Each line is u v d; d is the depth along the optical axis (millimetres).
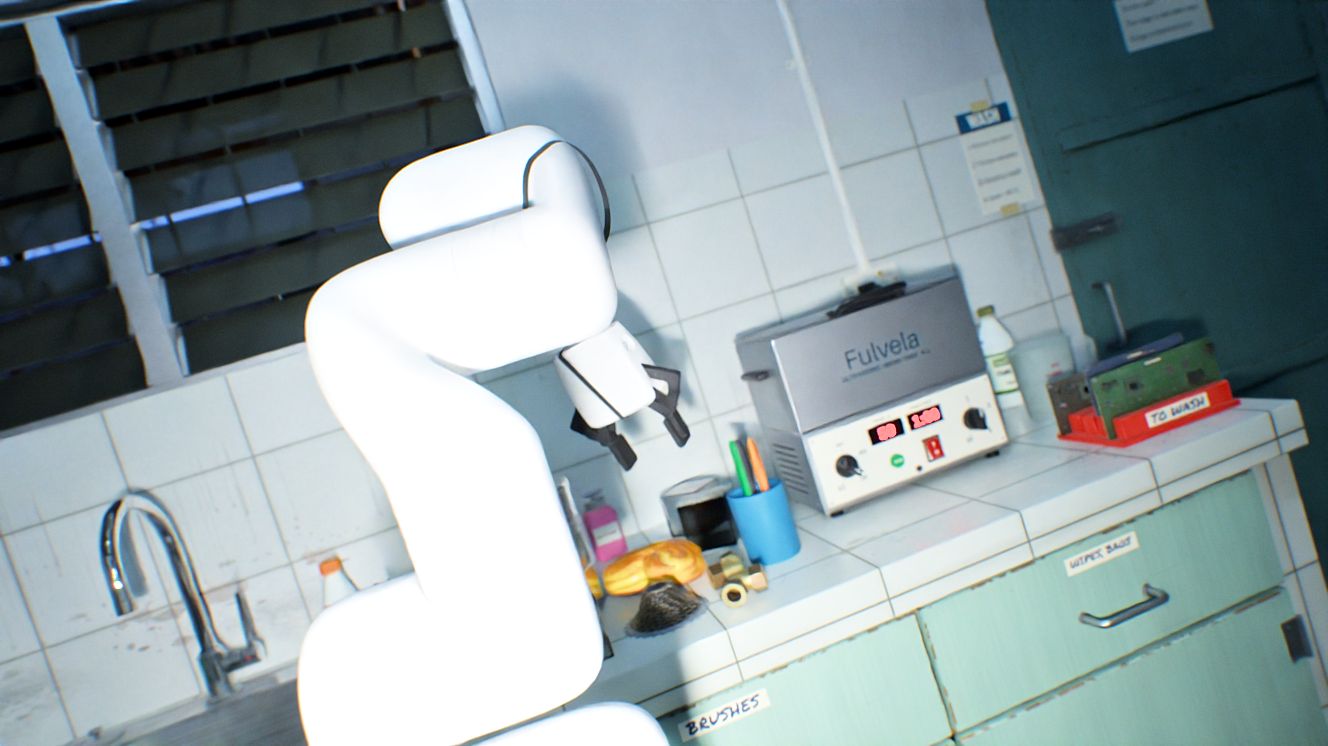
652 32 1540
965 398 1232
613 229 1514
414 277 439
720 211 1558
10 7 1329
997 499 1059
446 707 395
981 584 988
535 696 407
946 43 1668
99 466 1331
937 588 966
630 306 1519
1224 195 1823
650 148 1535
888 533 1061
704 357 1547
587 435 957
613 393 905
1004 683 991
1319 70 1870
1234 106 1833
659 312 1530
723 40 1569
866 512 1181
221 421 1370
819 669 941
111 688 1329
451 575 399
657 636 957
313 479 1398
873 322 1205
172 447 1354
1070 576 1012
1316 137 1880
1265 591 1089
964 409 1232
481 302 436
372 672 393
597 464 1501
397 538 1425
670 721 904
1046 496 1013
